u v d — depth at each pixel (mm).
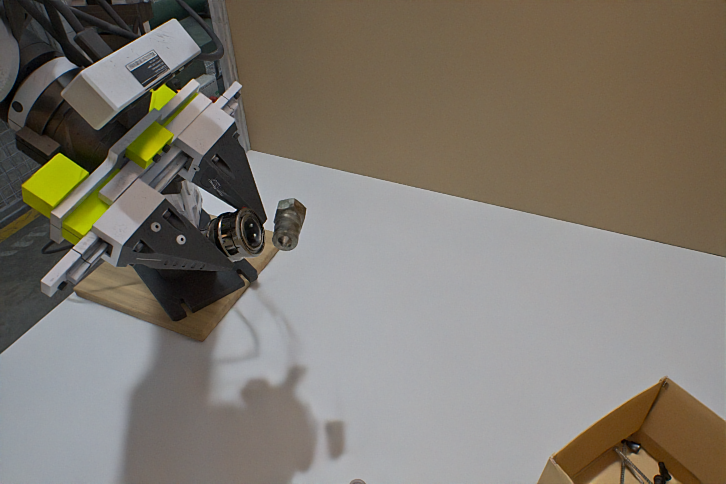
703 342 651
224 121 370
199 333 646
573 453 455
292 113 928
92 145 316
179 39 320
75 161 324
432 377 614
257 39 863
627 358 633
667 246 793
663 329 668
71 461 537
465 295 716
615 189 777
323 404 587
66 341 658
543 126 761
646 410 507
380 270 755
